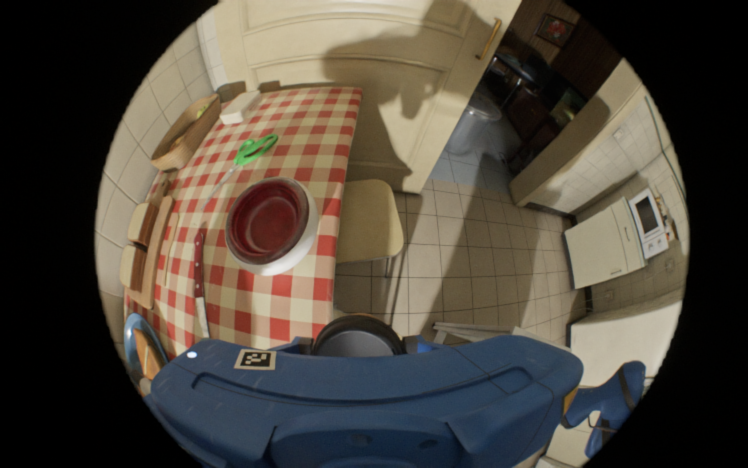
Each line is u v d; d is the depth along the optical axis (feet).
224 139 1.132
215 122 1.171
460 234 4.078
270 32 0.870
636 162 1.788
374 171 3.468
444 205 4.264
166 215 0.766
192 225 0.856
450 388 0.198
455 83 1.742
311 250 0.973
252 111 1.291
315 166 1.157
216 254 0.848
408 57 1.461
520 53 5.510
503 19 0.757
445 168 4.686
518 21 4.118
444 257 3.830
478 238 4.129
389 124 2.466
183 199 0.889
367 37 1.206
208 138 1.114
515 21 4.320
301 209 0.818
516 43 5.371
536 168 3.775
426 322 3.332
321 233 1.014
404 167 3.370
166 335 0.547
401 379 0.227
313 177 1.125
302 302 0.875
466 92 1.844
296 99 1.407
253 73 1.311
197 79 0.927
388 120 2.396
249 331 0.758
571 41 2.113
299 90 1.476
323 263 0.962
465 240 4.050
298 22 0.867
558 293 4.062
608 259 2.851
